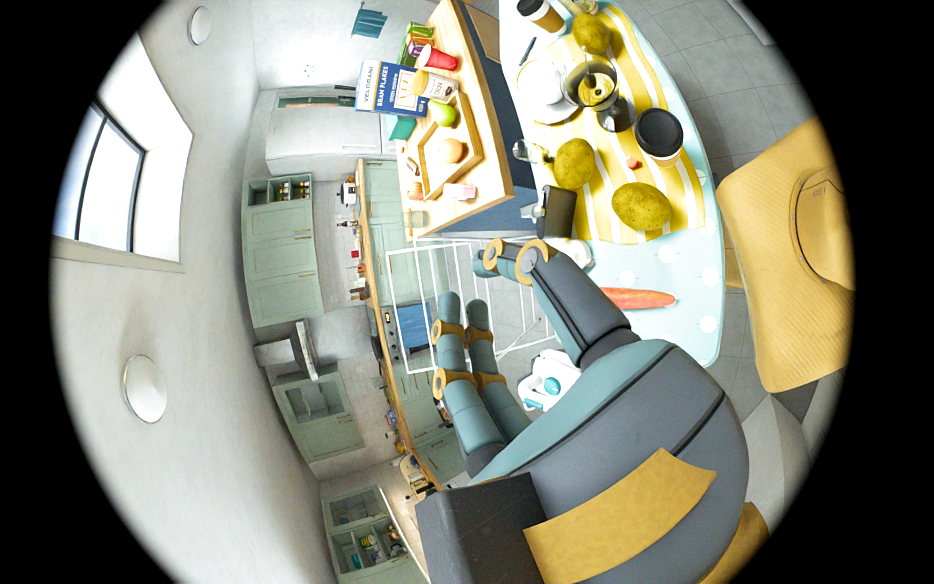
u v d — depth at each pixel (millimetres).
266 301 1698
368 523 1324
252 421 1173
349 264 2438
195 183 775
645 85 180
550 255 67
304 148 1538
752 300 113
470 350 115
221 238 1262
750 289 115
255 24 641
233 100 1004
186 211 716
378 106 600
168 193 564
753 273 100
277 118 1347
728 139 328
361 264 2096
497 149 476
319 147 1613
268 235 1694
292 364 2055
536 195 601
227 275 1359
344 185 2001
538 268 68
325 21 1053
